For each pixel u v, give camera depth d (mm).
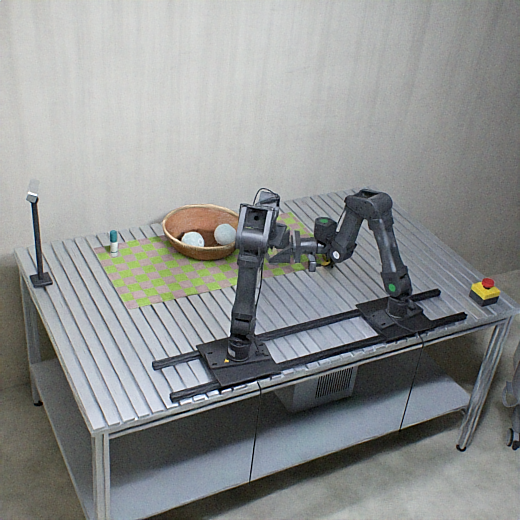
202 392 2132
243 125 2881
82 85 2527
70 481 2743
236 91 2787
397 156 3310
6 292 2843
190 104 2736
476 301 2614
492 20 3120
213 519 2664
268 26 2699
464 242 3833
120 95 2603
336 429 2751
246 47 2707
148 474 2512
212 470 2548
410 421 2819
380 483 2861
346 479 2861
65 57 2452
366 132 3160
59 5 2358
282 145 3011
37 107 2503
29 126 2527
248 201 3094
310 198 3131
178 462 2563
